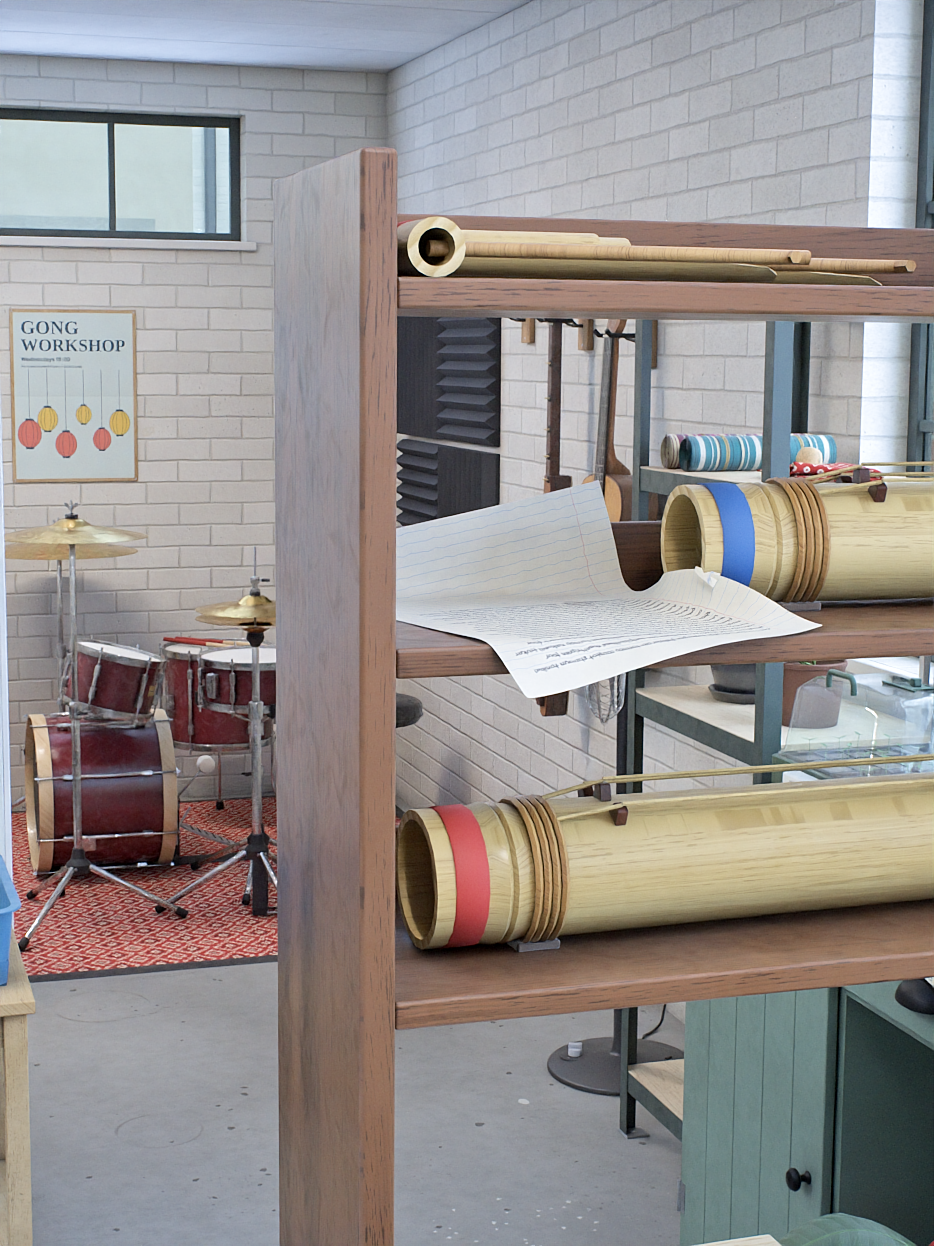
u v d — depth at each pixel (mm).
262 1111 4119
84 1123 4048
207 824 6585
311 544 1221
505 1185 3762
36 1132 3999
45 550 6228
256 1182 3767
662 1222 3607
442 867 1211
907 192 3732
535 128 5446
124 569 6837
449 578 1356
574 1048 4385
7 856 3521
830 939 1286
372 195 1081
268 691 5631
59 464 6716
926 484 1335
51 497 6729
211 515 6902
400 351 6658
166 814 5834
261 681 5622
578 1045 4382
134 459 6790
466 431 6031
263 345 6876
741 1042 3102
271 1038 4557
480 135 5907
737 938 1286
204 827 6543
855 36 3737
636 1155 3907
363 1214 1162
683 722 3657
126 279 6705
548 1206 3671
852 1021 2822
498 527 1362
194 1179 3779
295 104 6797
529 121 5490
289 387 1265
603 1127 4048
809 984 1237
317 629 1213
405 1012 1157
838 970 1241
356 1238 1171
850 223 3780
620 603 1330
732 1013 3131
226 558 6939
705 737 3566
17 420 6654
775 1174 3002
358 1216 1165
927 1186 2899
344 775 1160
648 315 1230
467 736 6239
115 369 6729
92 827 5791
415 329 6503
